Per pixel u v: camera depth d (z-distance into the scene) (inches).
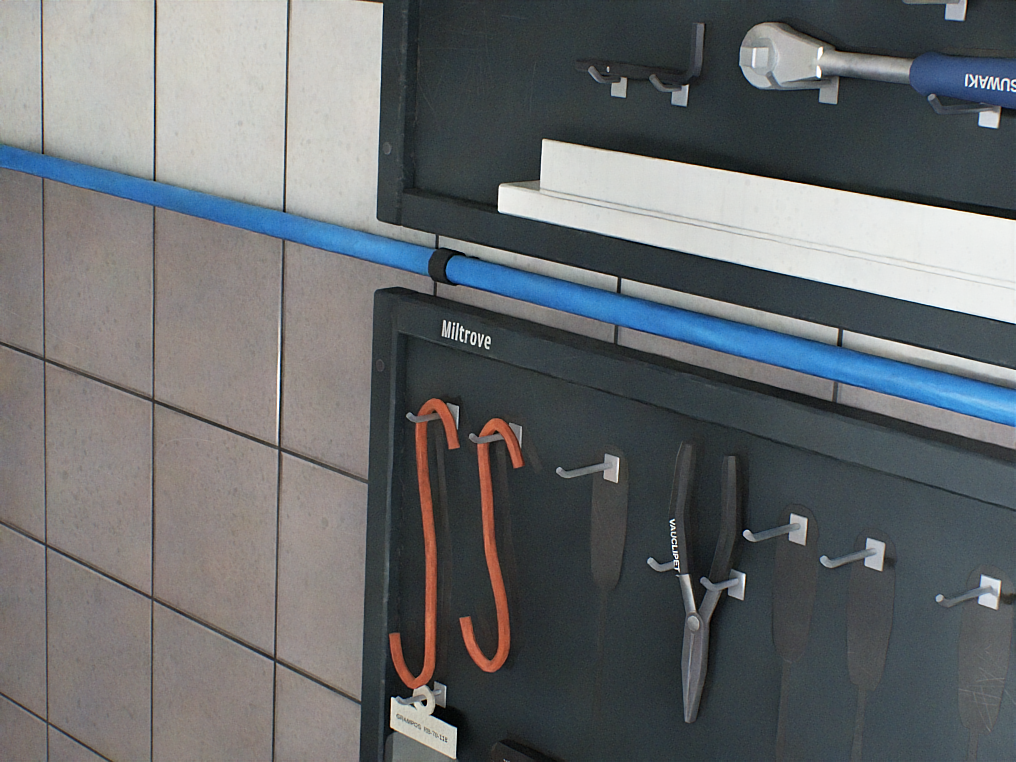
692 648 55.49
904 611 50.66
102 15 75.10
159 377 75.46
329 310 67.33
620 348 57.02
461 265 59.92
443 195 61.14
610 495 57.79
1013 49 46.29
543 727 61.23
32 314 81.74
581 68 55.84
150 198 71.55
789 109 51.26
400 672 64.62
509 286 58.39
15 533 85.16
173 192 70.62
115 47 74.74
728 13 52.32
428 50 61.06
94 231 77.47
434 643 63.44
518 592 61.24
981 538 48.68
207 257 72.14
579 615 59.41
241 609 73.47
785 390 53.06
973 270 44.97
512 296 58.63
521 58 58.15
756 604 54.26
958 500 49.03
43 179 79.74
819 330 52.28
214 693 75.51
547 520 59.89
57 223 79.39
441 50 60.63
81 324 79.06
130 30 73.86
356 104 64.89
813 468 52.21
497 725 62.79
